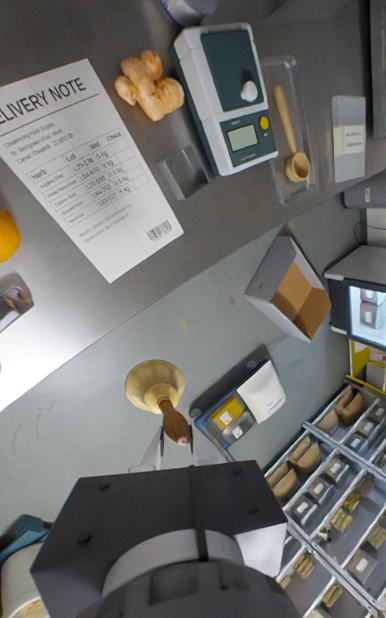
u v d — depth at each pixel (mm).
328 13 471
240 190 584
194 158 462
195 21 353
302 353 2500
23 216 353
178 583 74
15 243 332
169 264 553
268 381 1844
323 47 536
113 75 341
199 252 588
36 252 386
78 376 1208
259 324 1928
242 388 1800
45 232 382
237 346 1872
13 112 292
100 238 441
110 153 390
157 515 124
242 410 1894
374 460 2732
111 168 402
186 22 351
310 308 2110
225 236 614
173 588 72
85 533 105
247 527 125
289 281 1938
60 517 112
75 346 492
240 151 470
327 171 734
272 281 1563
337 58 573
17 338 417
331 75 587
